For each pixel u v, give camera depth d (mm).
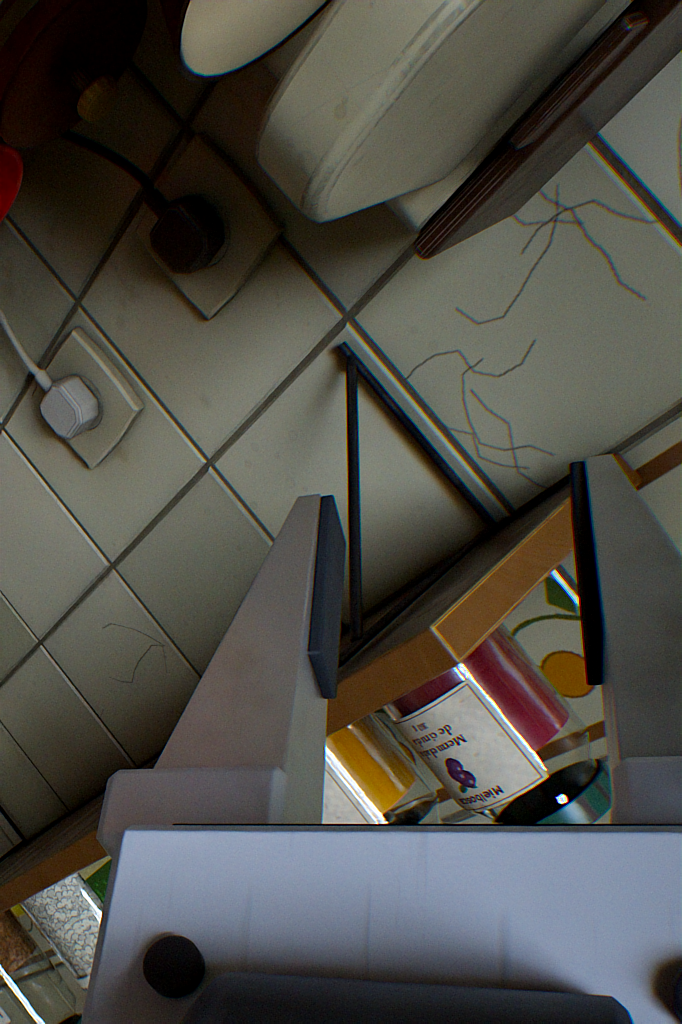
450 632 416
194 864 109
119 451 775
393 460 614
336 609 161
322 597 154
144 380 725
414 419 591
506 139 448
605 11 336
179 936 103
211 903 105
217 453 710
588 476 145
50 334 766
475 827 99
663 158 444
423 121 314
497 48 300
